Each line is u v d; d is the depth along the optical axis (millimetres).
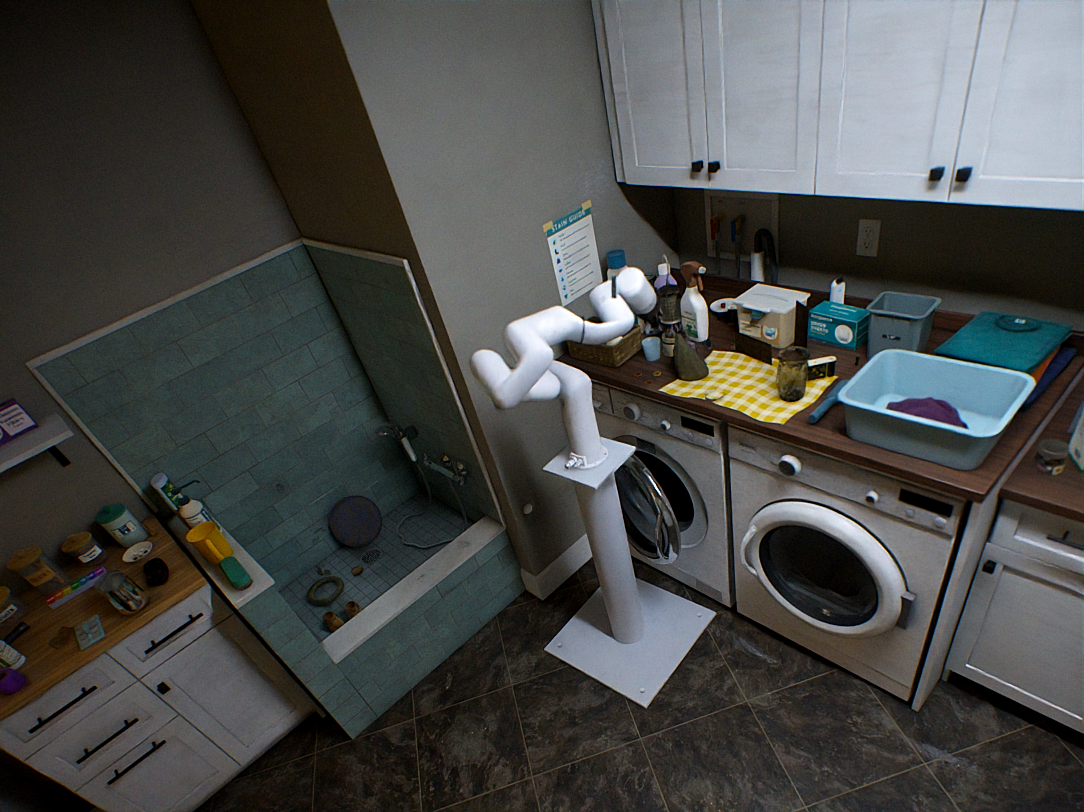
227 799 2465
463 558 2570
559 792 2214
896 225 1981
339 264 2245
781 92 1678
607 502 2076
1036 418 1618
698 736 2257
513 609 2872
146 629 1990
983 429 1623
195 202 2083
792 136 1725
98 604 2027
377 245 1988
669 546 2308
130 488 2271
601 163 2179
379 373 2611
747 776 2121
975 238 1852
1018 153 1411
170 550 2162
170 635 2022
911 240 1977
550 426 2499
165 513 2375
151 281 2082
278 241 2297
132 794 2177
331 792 2395
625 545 2249
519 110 1892
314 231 2248
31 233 1841
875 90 1528
